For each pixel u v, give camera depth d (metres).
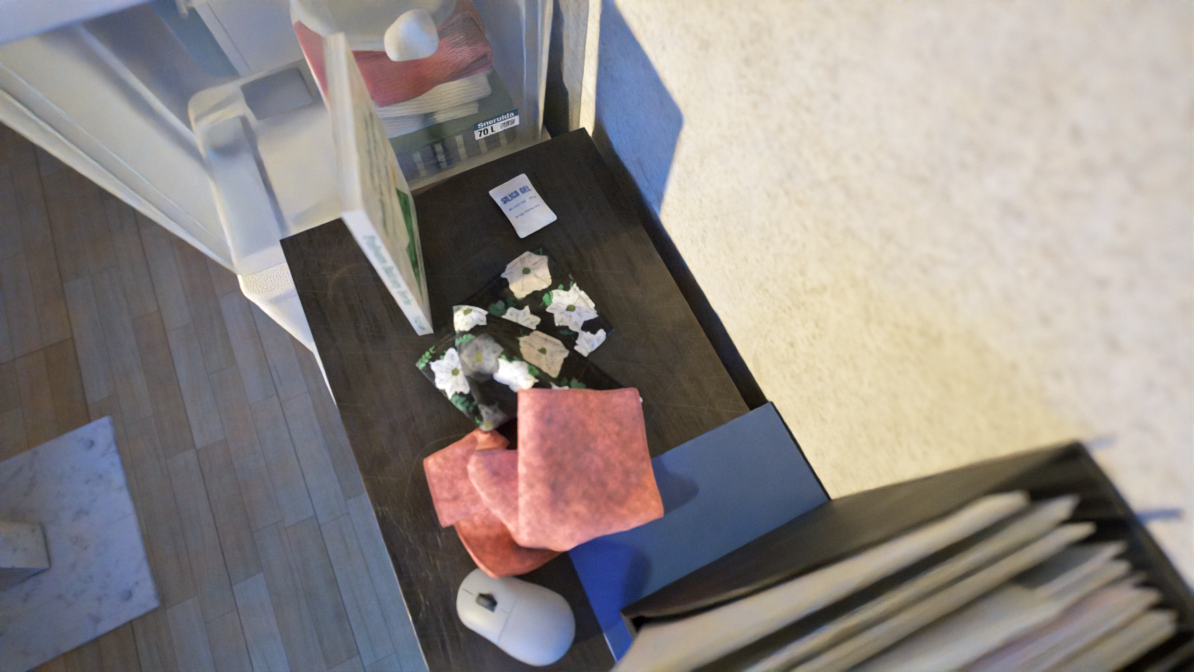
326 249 0.678
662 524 0.580
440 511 0.569
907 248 0.363
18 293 1.482
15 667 1.193
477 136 0.752
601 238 0.690
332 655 1.223
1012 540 0.281
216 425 1.380
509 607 0.519
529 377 0.578
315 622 1.243
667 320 0.656
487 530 0.571
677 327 0.654
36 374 1.412
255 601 1.255
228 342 1.450
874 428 0.474
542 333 0.626
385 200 0.517
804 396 0.559
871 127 0.351
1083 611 0.272
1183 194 0.223
